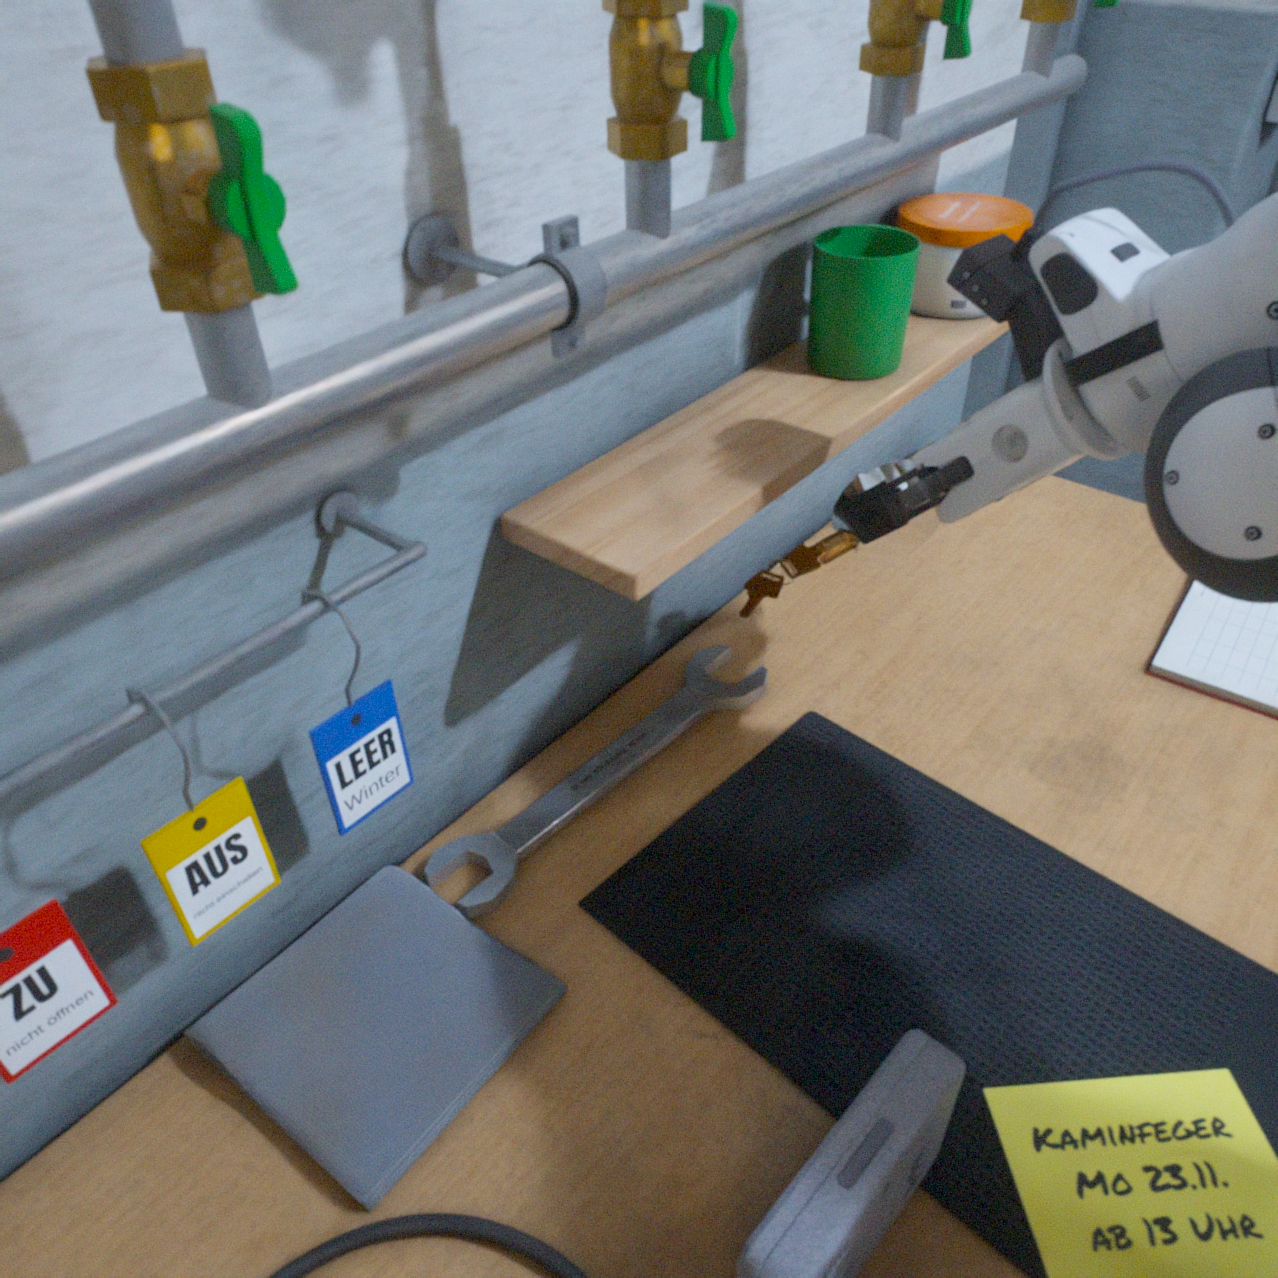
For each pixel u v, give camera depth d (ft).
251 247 0.986
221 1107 1.773
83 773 1.560
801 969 1.942
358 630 1.884
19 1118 1.721
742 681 2.550
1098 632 2.729
